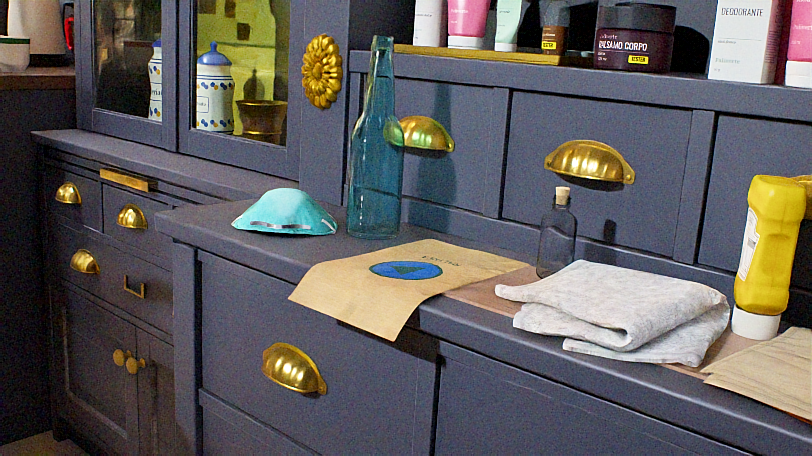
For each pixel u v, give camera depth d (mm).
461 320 743
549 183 958
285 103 1670
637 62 905
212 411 1097
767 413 577
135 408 1652
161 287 1516
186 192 1414
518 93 970
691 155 830
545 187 962
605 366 650
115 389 1705
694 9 1105
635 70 909
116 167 1554
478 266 902
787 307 780
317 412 951
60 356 1872
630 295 733
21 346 1896
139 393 1631
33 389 1940
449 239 1034
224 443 1098
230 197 1296
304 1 1279
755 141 789
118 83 1888
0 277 1825
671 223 861
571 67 915
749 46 809
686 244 846
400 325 767
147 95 1952
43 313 1923
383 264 896
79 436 1931
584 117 914
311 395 954
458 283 831
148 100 1957
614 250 900
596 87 888
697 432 628
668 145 851
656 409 622
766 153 784
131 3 1870
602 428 690
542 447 736
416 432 835
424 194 1093
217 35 1919
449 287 816
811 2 766
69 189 1697
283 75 1775
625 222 897
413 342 821
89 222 1681
